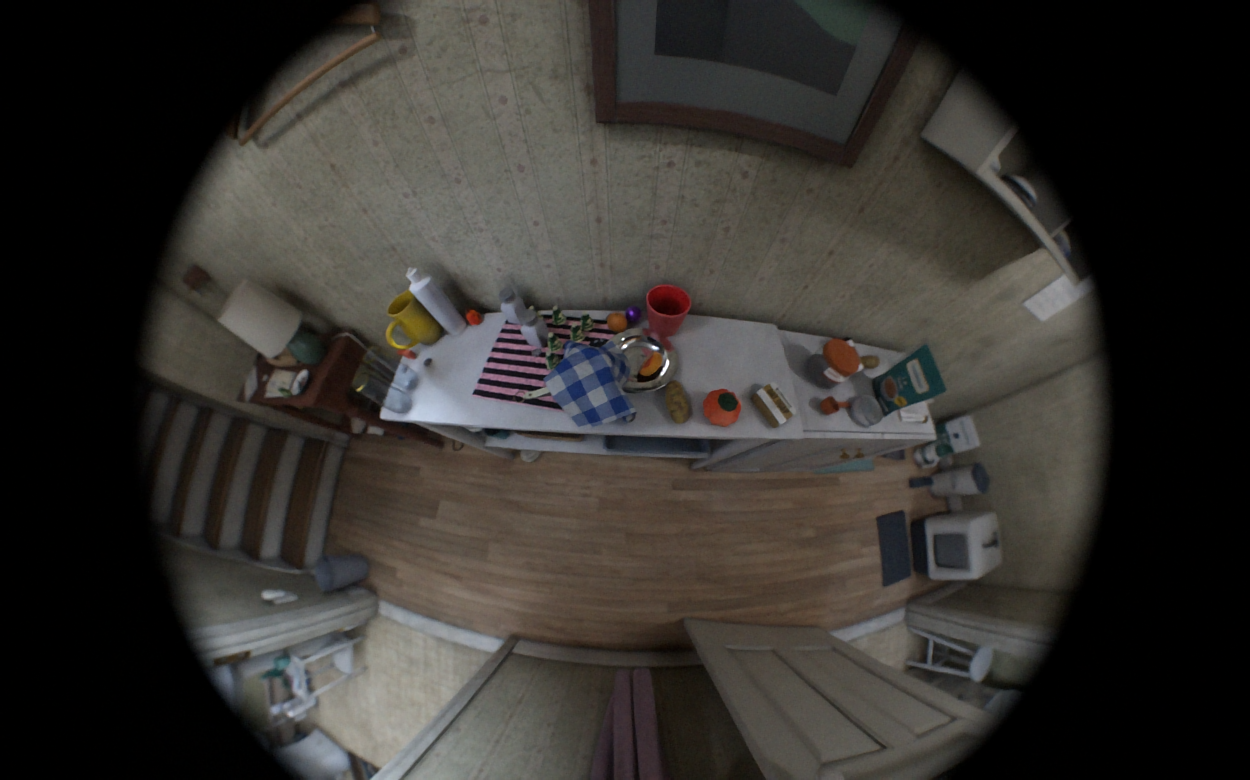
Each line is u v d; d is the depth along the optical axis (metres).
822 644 0.732
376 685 0.748
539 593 1.043
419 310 0.516
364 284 0.500
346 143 0.191
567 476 1.257
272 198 0.203
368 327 0.680
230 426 0.737
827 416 0.547
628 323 0.618
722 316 0.646
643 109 0.219
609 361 0.404
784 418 0.488
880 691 0.372
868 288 0.459
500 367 0.568
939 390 0.376
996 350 0.484
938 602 0.775
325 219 0.300
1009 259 0.218
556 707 0.560
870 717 0.283
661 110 0.218
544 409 0.532
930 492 1.153
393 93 0.154
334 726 0.546
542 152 0.288
